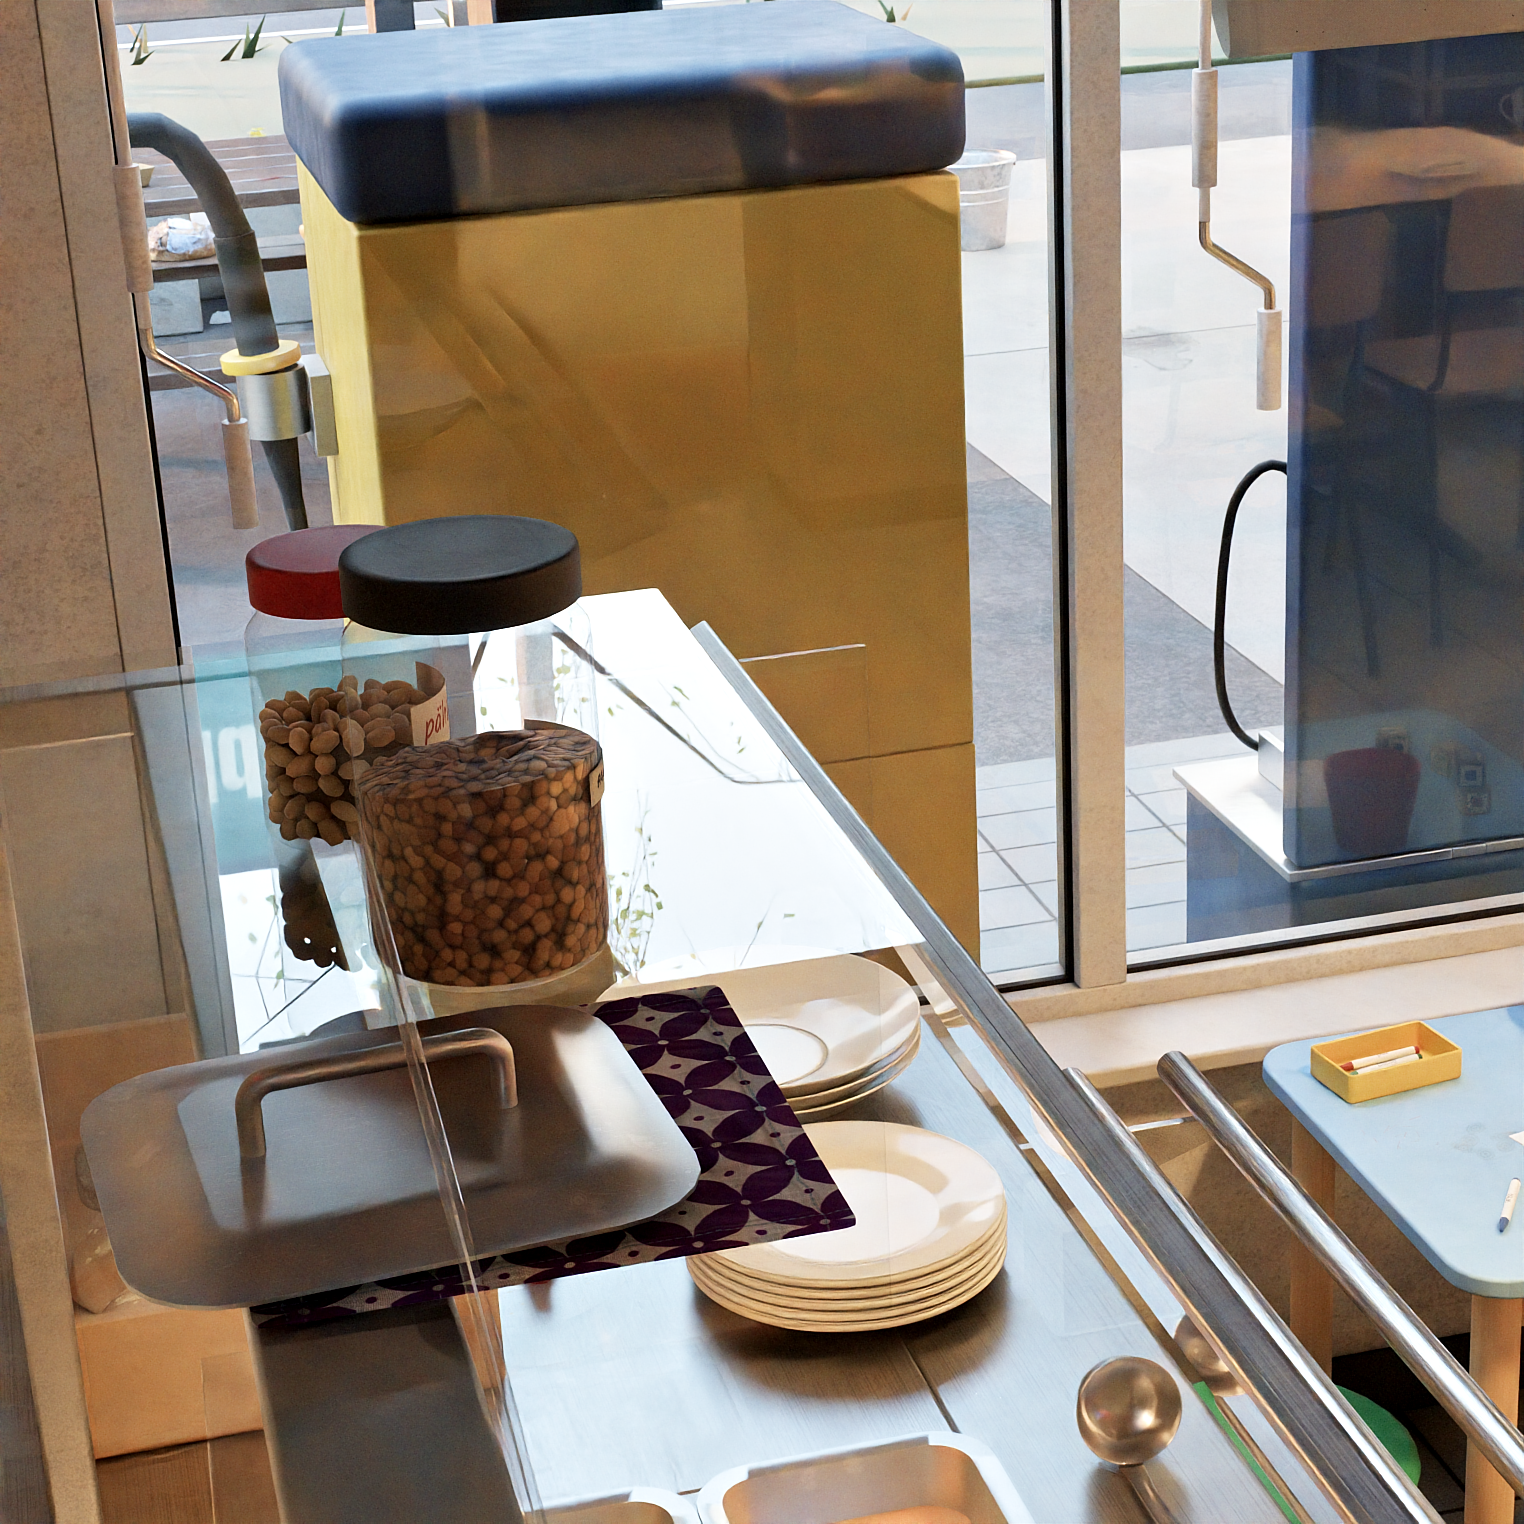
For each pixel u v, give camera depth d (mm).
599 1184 920
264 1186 927
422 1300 882
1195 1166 3097
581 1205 914
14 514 2583
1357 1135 2828
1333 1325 3206
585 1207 914
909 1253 1756
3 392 2547
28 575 2603
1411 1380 3242
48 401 2558
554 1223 906
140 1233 913
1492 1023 3030
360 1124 962
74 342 2548
